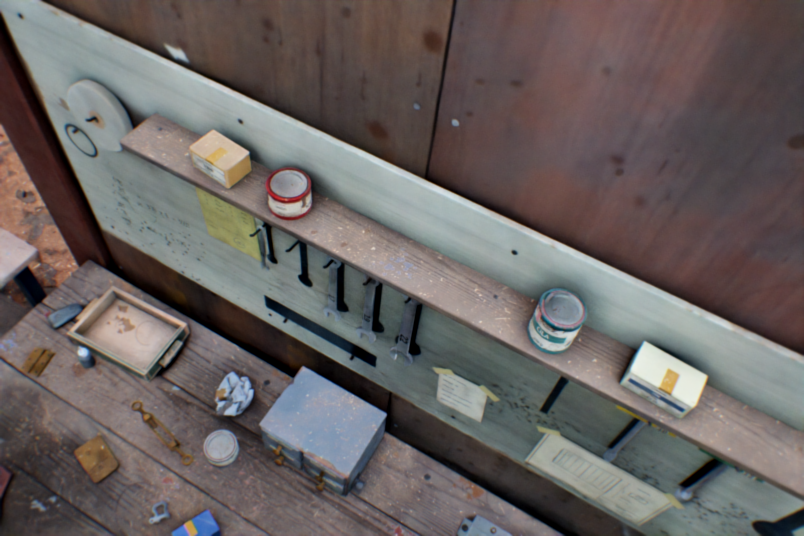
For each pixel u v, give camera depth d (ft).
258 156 3.767
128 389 5.708
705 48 2.138
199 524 4.956
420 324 4.173
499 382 4.180
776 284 2.651
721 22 2.057
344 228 3.574
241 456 5.440
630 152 2.564
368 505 5.286
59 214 6.059
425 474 5.467
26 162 5.570
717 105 2.252
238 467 5.384
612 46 2.295
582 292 3.171
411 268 3.450
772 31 2.001
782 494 3.493
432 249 3.543
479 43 2.564
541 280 3.263
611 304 3.126
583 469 4.409
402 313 4.191
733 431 3.041
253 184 3.711
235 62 3.398
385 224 3.603
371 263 3.449
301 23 2.969
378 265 3.445
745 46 2.071
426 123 3.012
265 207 3.618
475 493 5.407
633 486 4.227
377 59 2.890
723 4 2.018
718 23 2.064
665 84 2.295
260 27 3.122
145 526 5.060
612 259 3.019
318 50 3.034
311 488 5.330
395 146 3.228
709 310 2.936
